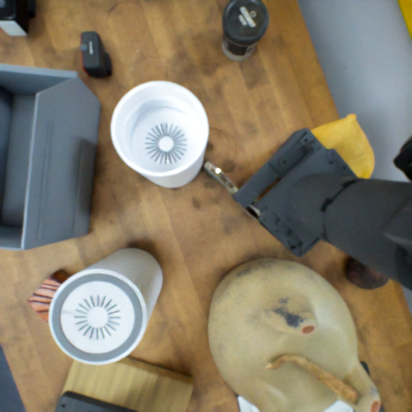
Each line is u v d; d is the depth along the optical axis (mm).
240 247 329
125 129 233
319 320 219
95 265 230
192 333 327
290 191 182
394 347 334
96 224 325
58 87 226
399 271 92
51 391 322
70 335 210
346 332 226
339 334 220
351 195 120
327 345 213
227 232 329
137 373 308
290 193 181
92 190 324
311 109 333
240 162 330
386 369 334
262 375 213
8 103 311
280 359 204
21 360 321
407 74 308
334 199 130
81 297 210
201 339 328
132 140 260
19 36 323
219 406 328
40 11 324
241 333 230
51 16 324
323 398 211
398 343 334
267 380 211
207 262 328
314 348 211
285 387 209
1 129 304
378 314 334
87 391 307
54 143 228
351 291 333
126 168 326
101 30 326
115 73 326
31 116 319
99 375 307
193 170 253
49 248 323
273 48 332
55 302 208
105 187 325
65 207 259
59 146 237
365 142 239
